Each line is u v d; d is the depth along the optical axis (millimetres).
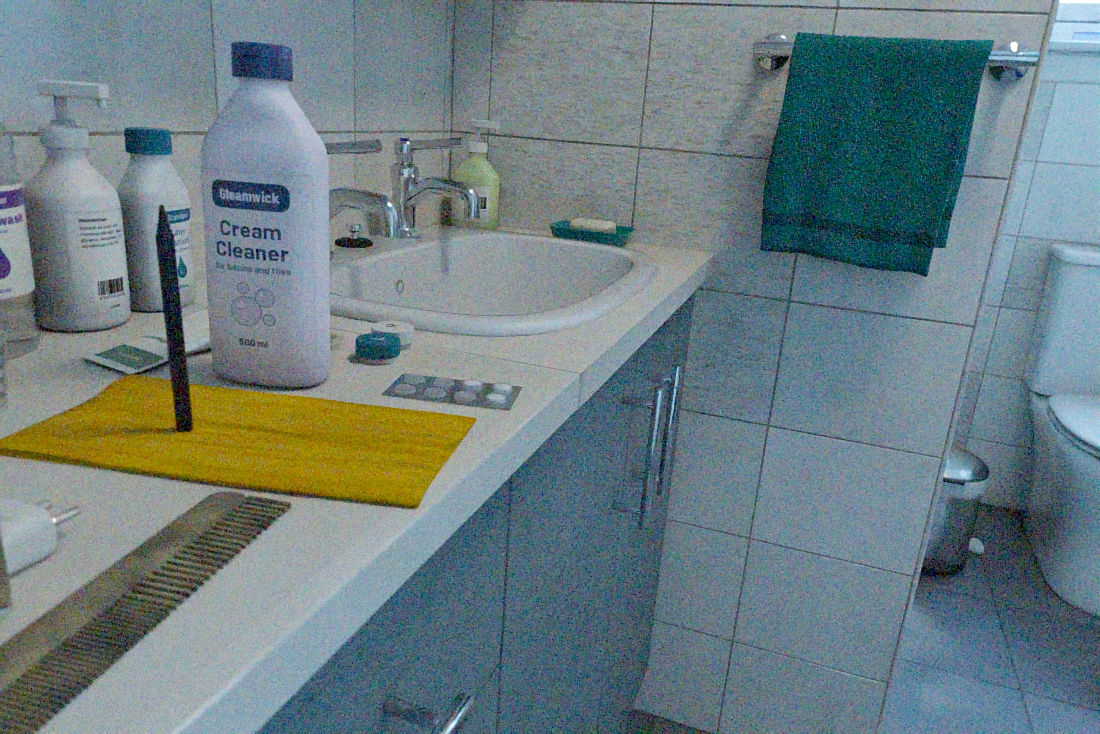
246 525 358
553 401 554
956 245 1083
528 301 1154
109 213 609
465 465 440
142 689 262
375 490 397
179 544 338
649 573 1260
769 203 1068
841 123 1014
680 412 1285
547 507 662
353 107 1035
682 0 1120
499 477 478
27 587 309
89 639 279
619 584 1031
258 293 509
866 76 991
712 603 1357
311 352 525
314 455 432
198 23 774
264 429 461
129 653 278
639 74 1167
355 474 412
